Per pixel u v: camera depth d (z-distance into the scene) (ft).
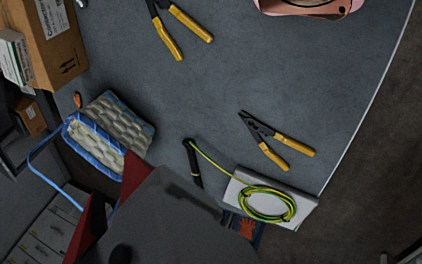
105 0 1.351
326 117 1.330
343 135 1.357
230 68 1.365
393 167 4.247
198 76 1.474
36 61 1.370
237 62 1.327
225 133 1.683
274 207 1.894
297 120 1.415
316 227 6.248
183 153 1.980
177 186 0.224
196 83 1.512
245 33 1.208
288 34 1.132
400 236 5.332
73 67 1.600
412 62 3.045
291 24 1.096
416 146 3.793
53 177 9.345
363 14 0.941
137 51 1.514
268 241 7.560
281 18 1.096
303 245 7.036
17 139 7.266
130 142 1.655
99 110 1.605
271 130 1.503
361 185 4.817
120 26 1.437
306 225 6.340
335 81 1.185
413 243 5.318
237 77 1.385
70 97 2.093
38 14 1.223
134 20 1.377
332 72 1.163
